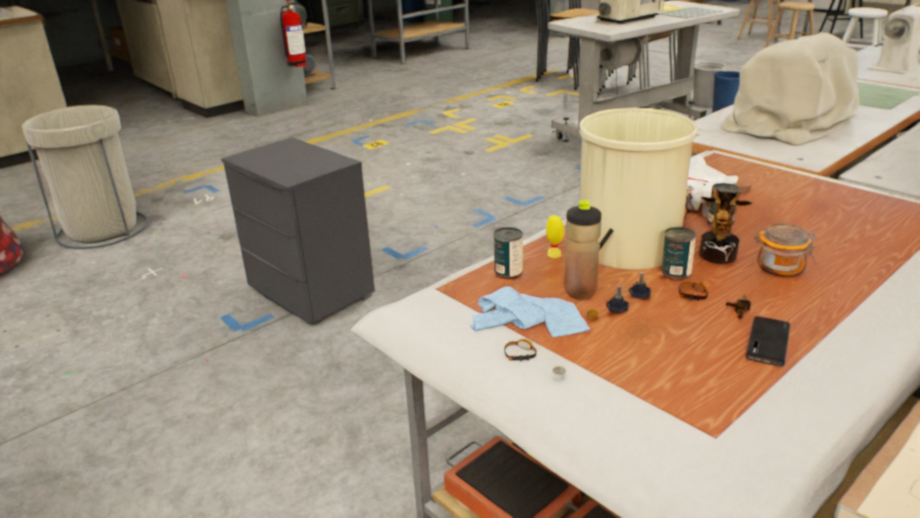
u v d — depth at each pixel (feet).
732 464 3.712
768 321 4.737
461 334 4.850
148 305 10.369
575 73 19.314
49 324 10.020
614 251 5.496
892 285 5.189
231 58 18.287
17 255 11.395
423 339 4.782
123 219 12.182
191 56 17.789
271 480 7.253
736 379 4.307
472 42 25.429
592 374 4.416
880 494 3.589
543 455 3.891
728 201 5.391
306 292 9.432
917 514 3.472
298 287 9.499
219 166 15.328
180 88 19.003
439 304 5.199
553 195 13.283
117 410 8.316
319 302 9.640
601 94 19.021
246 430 7.928
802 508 3.698
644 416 4.062
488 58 23.169
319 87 20.786
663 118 5.682
